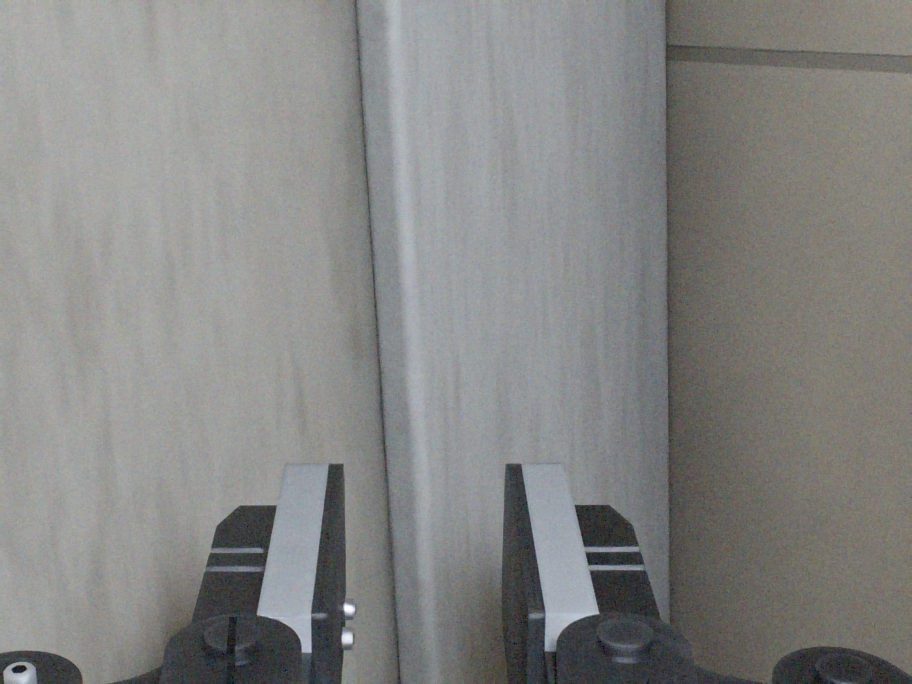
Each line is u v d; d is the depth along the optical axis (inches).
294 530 6.14
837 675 5.01
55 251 9.92
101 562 10.62
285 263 11.39
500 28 12.00
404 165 11.51
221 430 11.21
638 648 5.16
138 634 10.97
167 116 10.38
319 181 11.50
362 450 12.34
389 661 13.03
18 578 10.14
